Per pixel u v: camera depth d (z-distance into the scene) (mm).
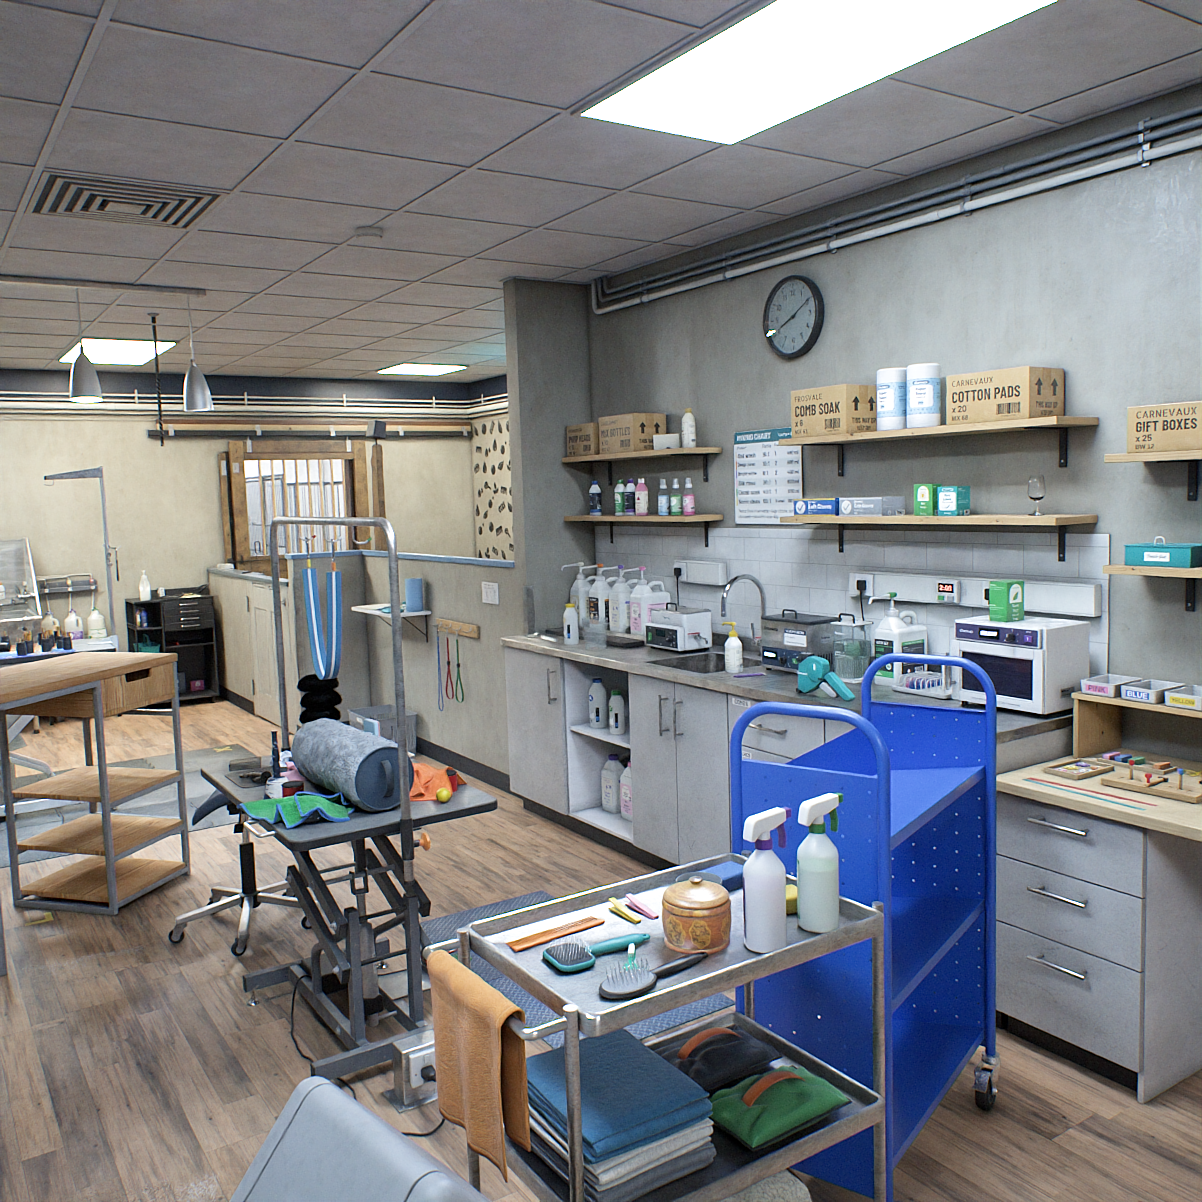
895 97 3045
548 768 5187
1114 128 3203
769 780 2280
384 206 4009
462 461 10331
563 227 4415
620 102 2975
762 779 2289
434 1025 1751
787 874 2075
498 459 9935
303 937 4018
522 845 4988
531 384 5476
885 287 3971
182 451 8924
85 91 2808
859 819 2168
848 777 2173
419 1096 2905
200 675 9065
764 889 1785
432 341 7535
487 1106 1621
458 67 2731
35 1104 2949
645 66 2749
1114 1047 2815
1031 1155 2586
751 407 4633
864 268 4047
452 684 6286
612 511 5587
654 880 2100
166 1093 2983
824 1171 2293
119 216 3964
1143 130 3106
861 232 4046
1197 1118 2712
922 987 2901
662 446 5013
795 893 1974
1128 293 3207
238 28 2465
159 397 6121
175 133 3148
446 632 6282
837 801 1896
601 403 5592
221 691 9046
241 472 9117
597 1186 1657
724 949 1820
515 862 4761
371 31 2504
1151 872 2733
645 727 4475
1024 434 3537
